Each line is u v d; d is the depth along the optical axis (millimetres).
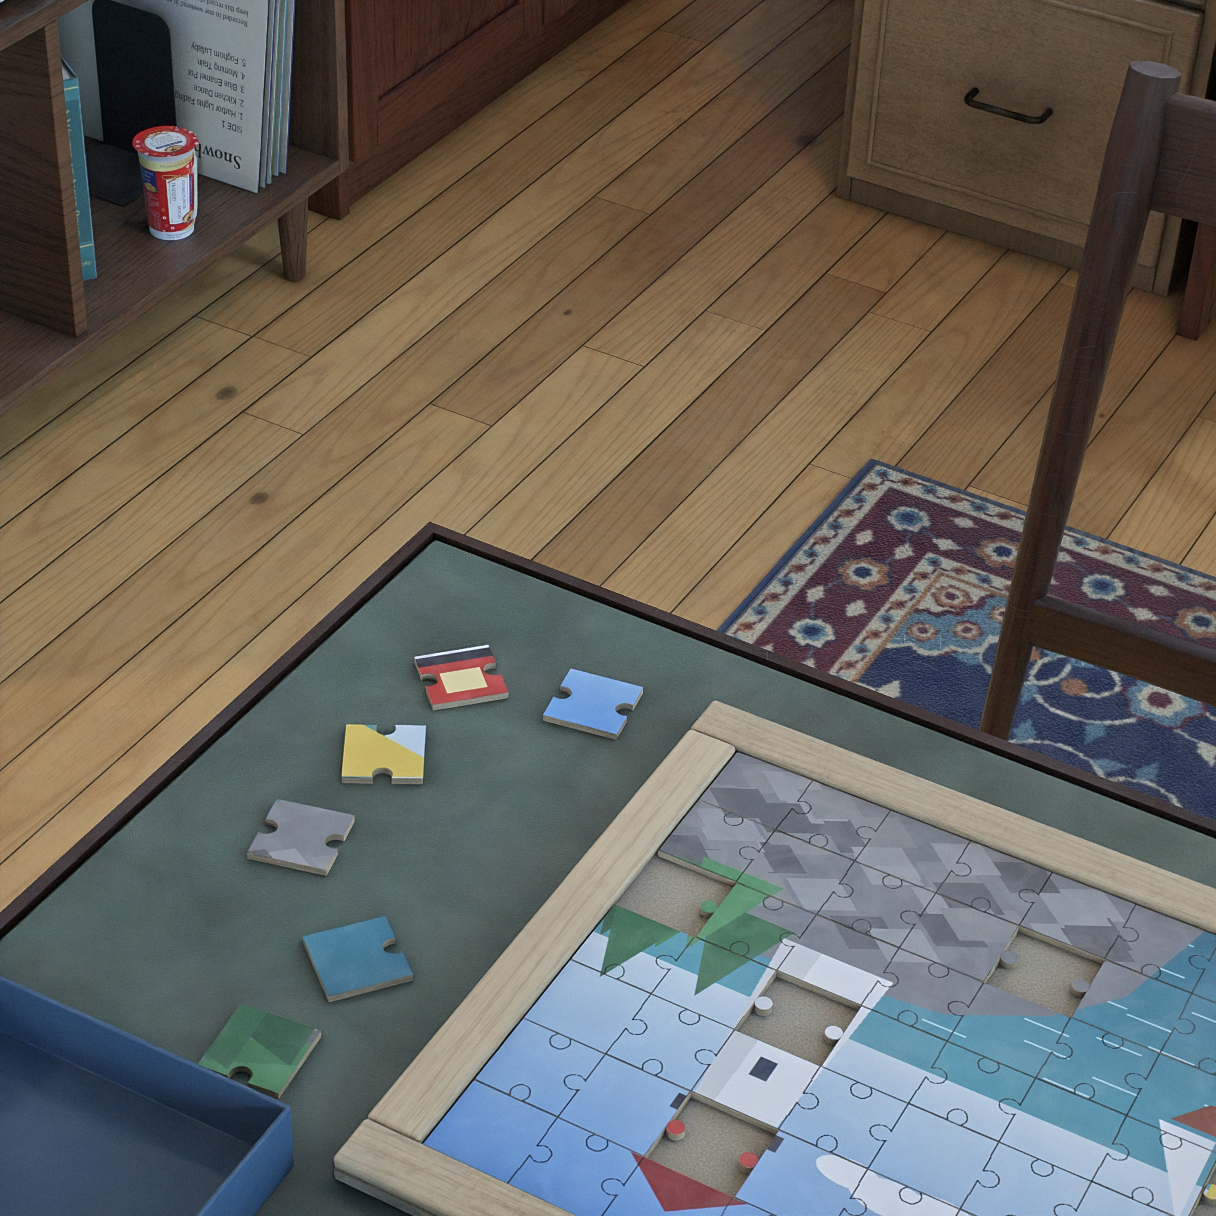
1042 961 1351
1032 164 3246
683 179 3461
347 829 1416
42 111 2664
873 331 3187
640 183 3448
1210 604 2780
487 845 1416
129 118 3105
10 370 2767
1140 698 2655
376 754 1463
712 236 3349
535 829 1427
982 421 3044
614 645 1552
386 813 1432
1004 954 1348
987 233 3352
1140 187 1667
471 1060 1275
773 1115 1259
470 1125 1248
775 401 3061
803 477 2945
